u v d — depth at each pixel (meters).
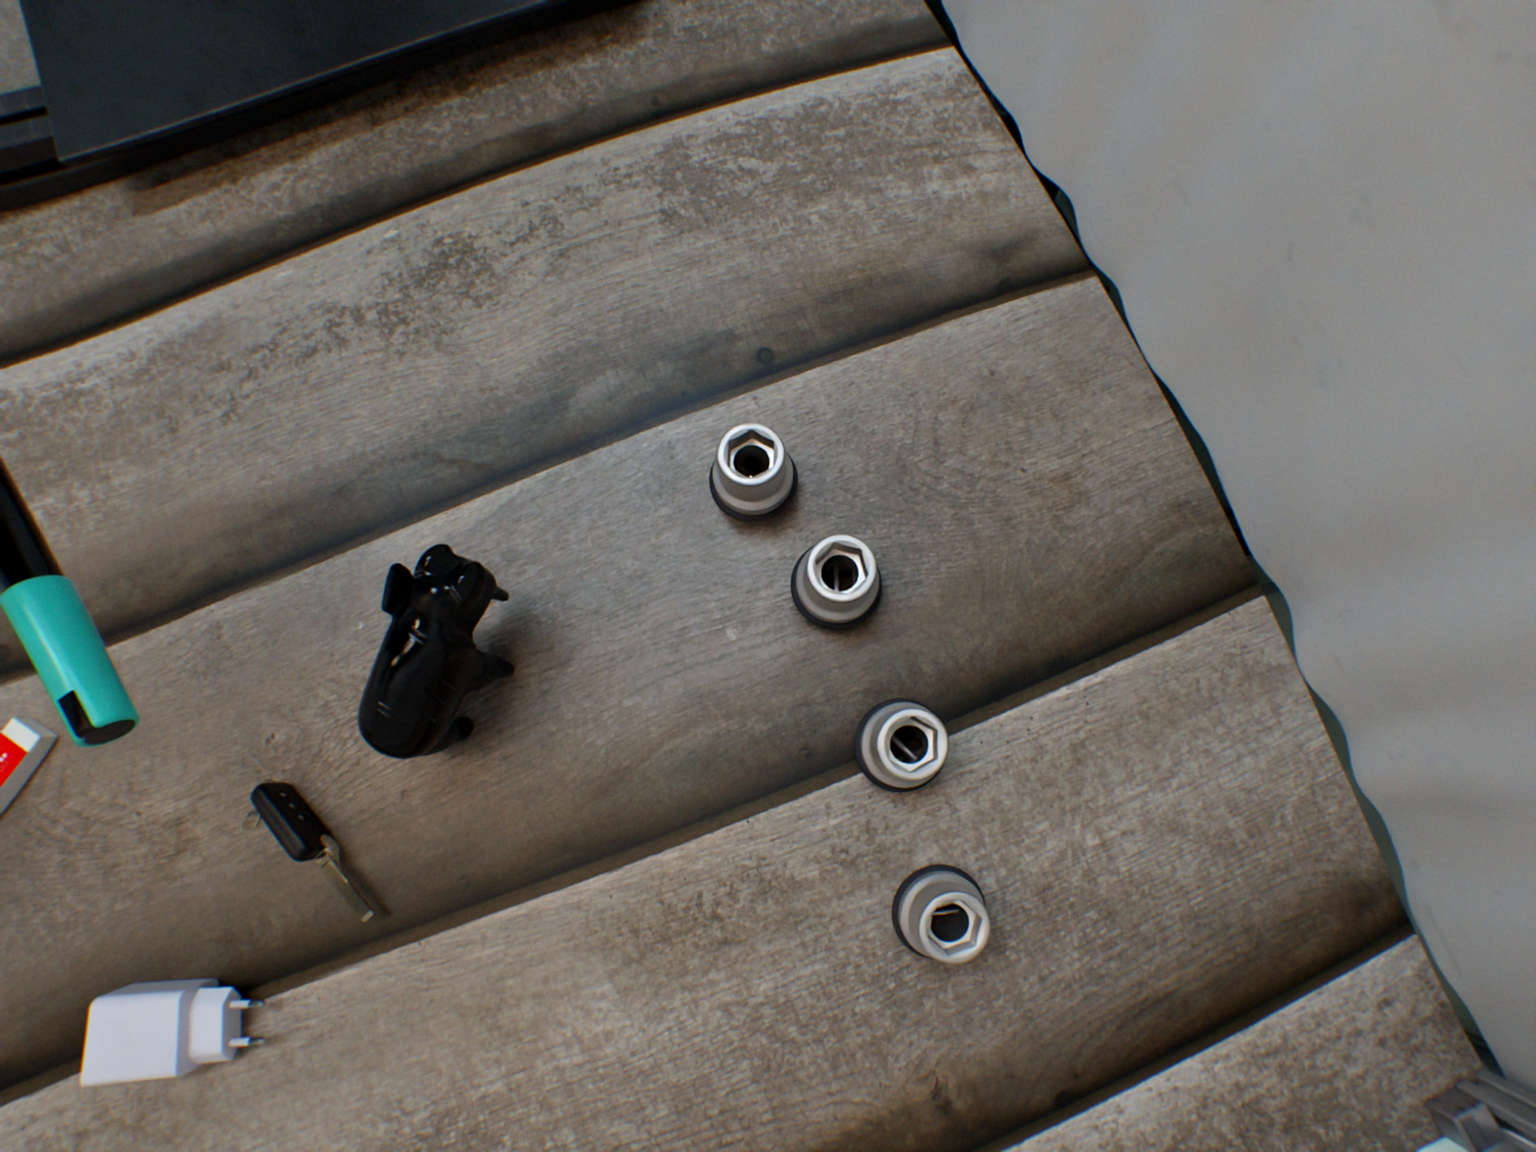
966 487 0.431
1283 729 0.405
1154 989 0.374
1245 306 0.361
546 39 0.499
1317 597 0.394
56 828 0.377
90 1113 0.348
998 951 0.378
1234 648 0.415
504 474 0.427
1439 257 0.260
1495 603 0.281
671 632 0.410
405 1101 0.354
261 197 0.467
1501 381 0.252
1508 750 0.302
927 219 0.469
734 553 0.420
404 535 0.418
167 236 0.460
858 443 0.435
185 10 0.445
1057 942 0.379
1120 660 0.412
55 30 0.438
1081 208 0.463
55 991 0.360
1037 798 0.395
